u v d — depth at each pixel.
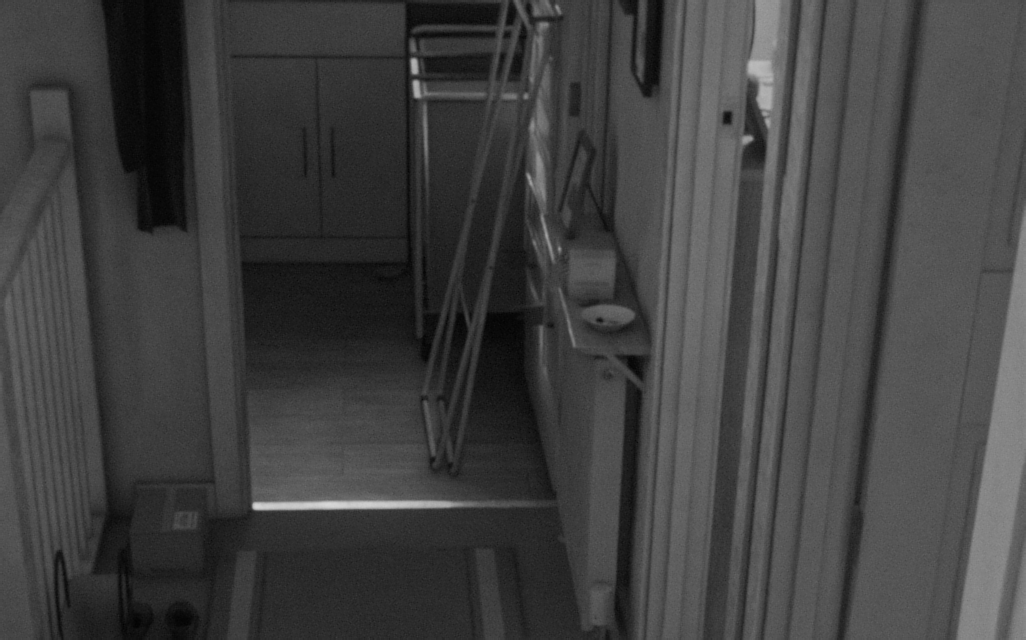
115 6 4.065
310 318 5.923
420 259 5.490
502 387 5.497
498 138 5.372
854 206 2.317
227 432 4.622
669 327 3.479
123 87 4.104
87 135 4.254
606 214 4.325
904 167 2.289
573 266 3.819
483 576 4.501
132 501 4.709
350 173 6.211
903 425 2.439
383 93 6.091
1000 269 2.352
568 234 4.157
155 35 4.134
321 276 6.249
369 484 4.927
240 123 6.103
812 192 2.316
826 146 2.289
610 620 3.979
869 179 2.314
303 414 5.295
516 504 4.843
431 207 5.461
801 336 2.409
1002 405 1.360
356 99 6.094
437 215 5.472
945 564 2.556
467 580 4.480
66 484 4.263
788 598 2.599
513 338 5.825
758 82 3.814
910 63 2.259
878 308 2.411
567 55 4.367
